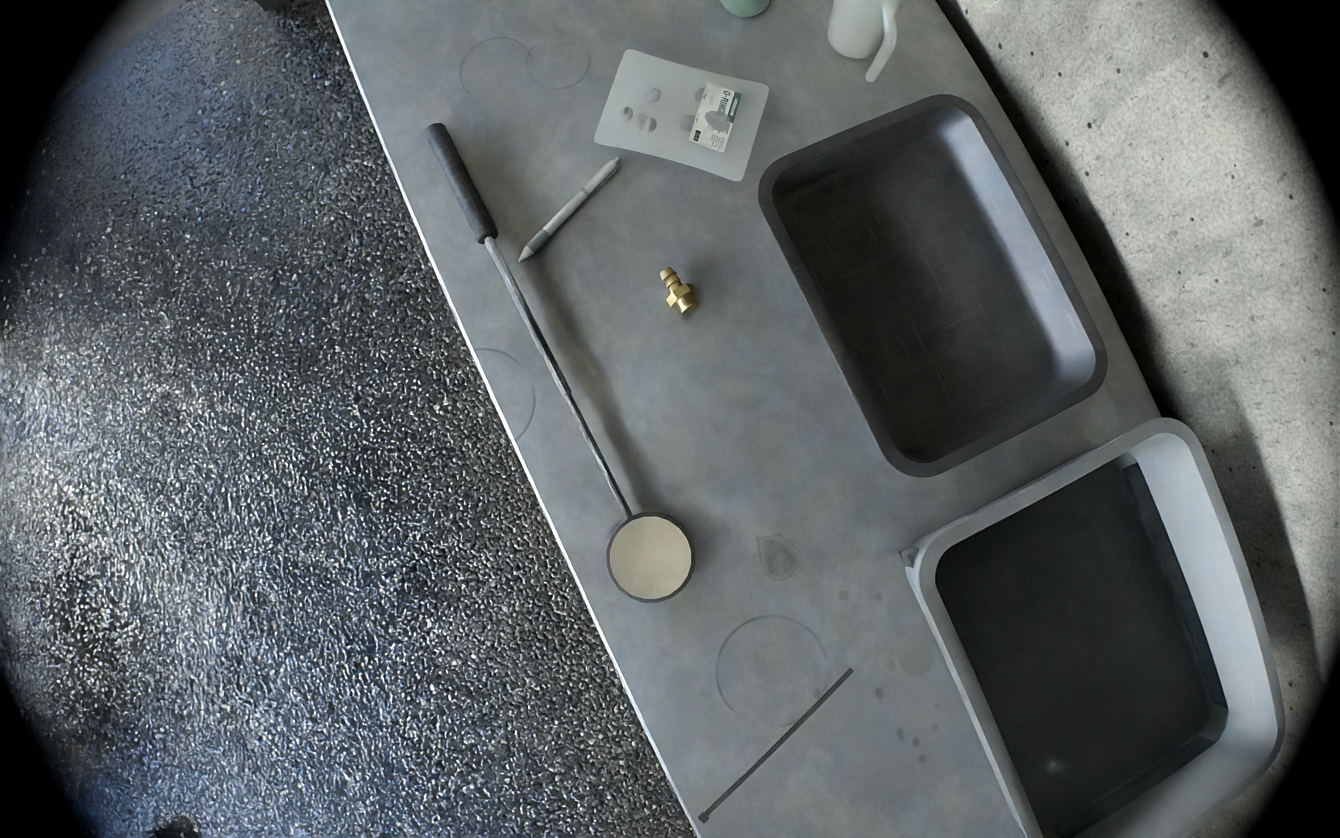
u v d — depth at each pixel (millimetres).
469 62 598
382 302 1501
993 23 574
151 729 1440
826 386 574
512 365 578
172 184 1529
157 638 1455
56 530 1474
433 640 1450
